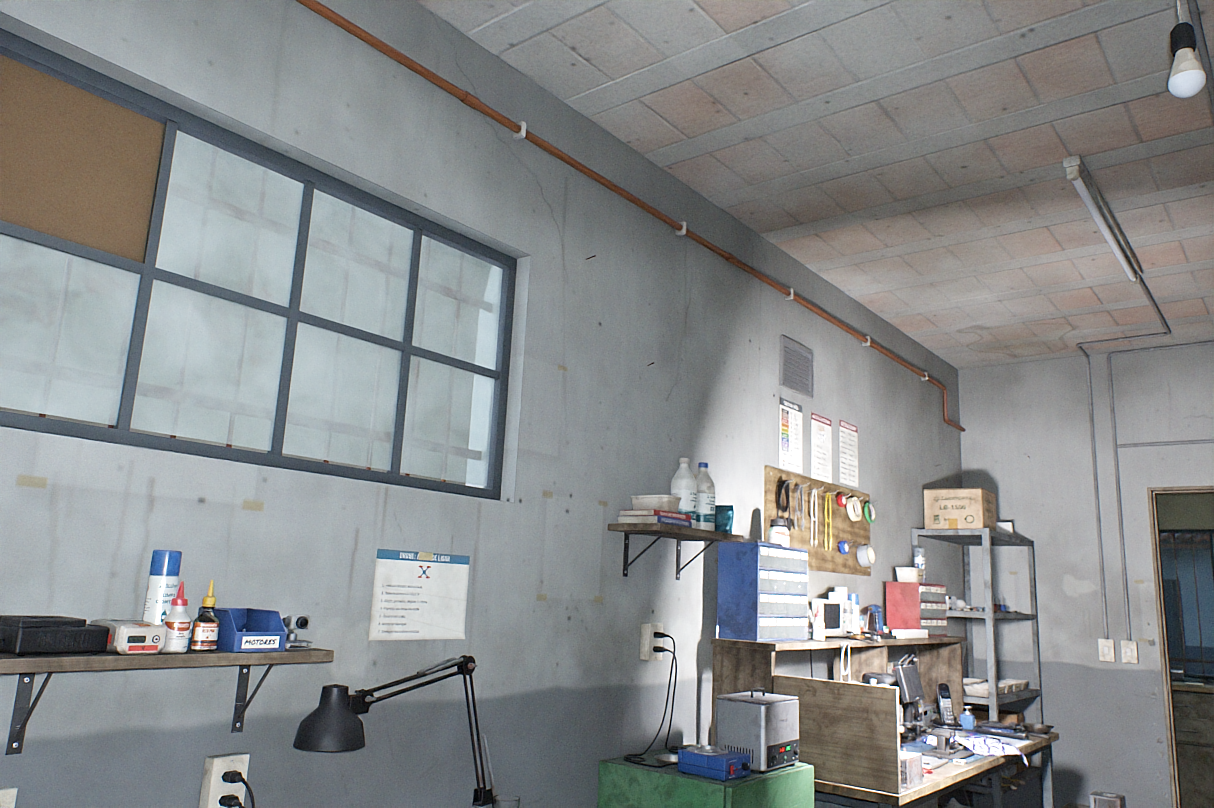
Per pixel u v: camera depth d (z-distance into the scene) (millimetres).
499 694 2356
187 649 1663
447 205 2374
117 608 1635
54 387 2956
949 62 2506
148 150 1828
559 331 2685
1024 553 5298
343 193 2179
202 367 3360
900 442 4824
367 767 2019
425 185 2319
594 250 2858
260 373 3544
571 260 2762
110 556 1634
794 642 3048
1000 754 3375
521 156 2624
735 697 2667
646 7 2333
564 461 2648
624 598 2812
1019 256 3859
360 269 3972
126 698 1632
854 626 3759
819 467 3993
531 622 2475
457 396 4355
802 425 3912
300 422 2131
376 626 2073
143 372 3187
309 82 2069
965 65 2516
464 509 2320
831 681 2785
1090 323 4705
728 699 2704
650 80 2665
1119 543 5000
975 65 2514
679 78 2648
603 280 2880
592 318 2817
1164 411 4984
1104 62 2472
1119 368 5166
